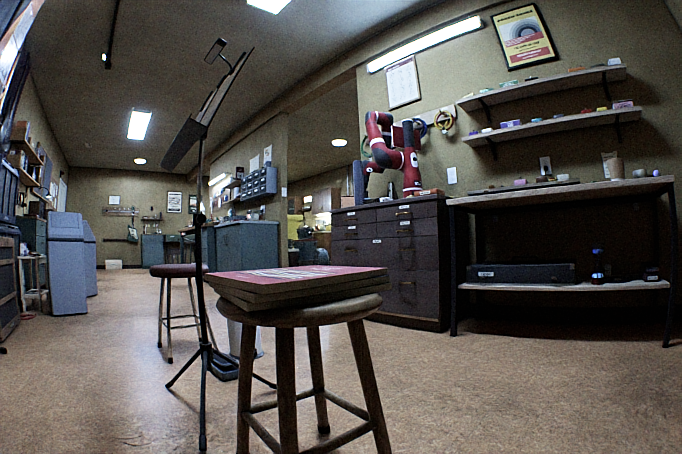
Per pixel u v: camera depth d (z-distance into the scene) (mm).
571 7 1180
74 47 1679
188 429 647
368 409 528
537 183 1210
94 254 2474
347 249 2144
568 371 825
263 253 3541
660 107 868
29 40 1186
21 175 1890
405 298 1766
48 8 1007
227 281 451
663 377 474
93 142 4146
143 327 1614
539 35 1411
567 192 1093
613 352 829
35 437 311
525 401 721
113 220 5977
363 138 2673
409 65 2255
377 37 2481
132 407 682
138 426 590
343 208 2169
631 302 1071
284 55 2815
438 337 1539
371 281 541
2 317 771
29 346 818
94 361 940
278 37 2481
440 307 1607
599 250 1017
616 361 747
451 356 1237
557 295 1450
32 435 309
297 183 9357
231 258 3547
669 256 893
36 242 2033
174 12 1804
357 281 517
